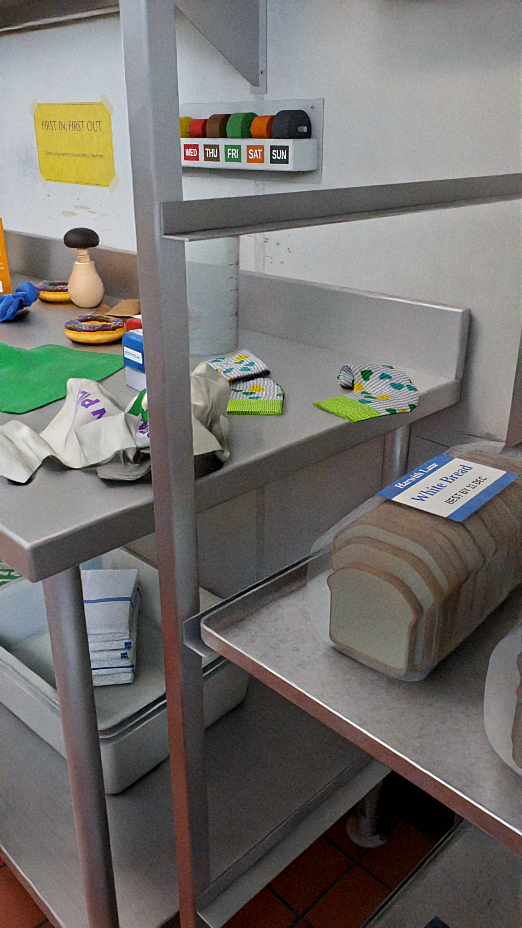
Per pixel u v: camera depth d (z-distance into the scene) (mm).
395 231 1126
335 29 1102
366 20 1063
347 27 1087
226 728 1353
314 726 1357
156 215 491
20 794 1223
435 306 1080
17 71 1710
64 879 1085
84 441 779
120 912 1039
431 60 1012
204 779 706
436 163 1048
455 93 1001
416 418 1044
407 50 1032
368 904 1323
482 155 999
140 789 1230
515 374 969
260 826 1164
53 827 1165
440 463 671
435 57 1007
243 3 1162
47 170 1736
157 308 517
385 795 1513
